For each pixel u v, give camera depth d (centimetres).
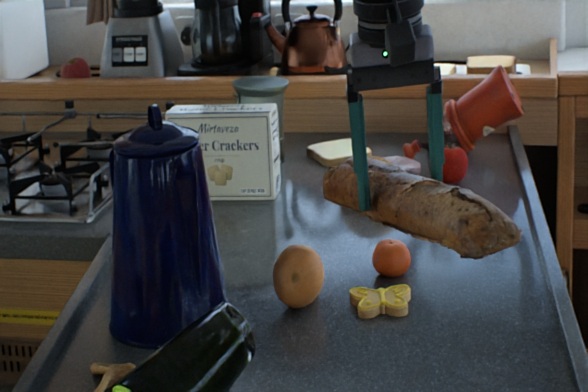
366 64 98.9
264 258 150.1
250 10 233.7
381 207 104.0
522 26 234.9
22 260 163.7
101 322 133.4
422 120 205.7
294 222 163.2
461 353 119.4
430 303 132.4
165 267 124.0
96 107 222.4
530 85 198.1
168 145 123.1
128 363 118.2
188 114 172.9
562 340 120.5
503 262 143.2
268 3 236.9
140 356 123.9
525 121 200.7
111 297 129.8
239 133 172.0
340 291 137.7
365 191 104.1
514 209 162.3
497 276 138.9
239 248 154.4
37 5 252.8
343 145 196.1
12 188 176.6
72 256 159.9
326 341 124.4
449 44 239.9
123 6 229.7
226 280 143.5
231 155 173.2
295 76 211.8
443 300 133.0
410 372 116.0
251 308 134.5
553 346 119.5
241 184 174.1
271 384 115.5
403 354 120.1
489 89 185.8
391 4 95.4
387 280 140.0
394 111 206.7
